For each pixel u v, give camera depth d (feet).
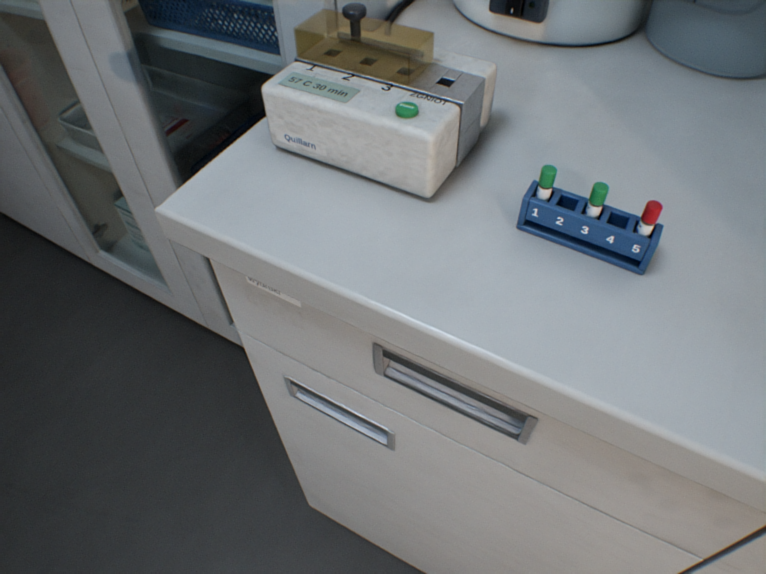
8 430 4.146
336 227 1.290
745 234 1.245
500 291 1.154
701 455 0.921
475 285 1.166
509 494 1.706
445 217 1.301
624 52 1.822
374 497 2.518
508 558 2.174
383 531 2.917
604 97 1.632
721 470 0.919
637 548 1.522
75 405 4.292
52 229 4.783
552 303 1.130
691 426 0.942
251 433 4.121
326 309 1.254
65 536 3.615
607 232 1.138
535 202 1.186
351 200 1.349
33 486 3.848
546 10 1.724
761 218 1.280
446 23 1.973
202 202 1.363
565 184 1.370
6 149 4.039
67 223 4.459
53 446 4.060
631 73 1.728
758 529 1.183
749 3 2.105
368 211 1.322
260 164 1.453
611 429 1.008
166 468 3.947
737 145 1.474
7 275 5.242
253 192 1.380
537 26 1.795
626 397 0.985
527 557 2.050
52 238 4.977
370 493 2.504
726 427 0.936
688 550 1.378
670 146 1.469
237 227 1.300
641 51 1.829
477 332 1.089
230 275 1.631
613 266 1.190
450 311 1.124
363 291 1.164
